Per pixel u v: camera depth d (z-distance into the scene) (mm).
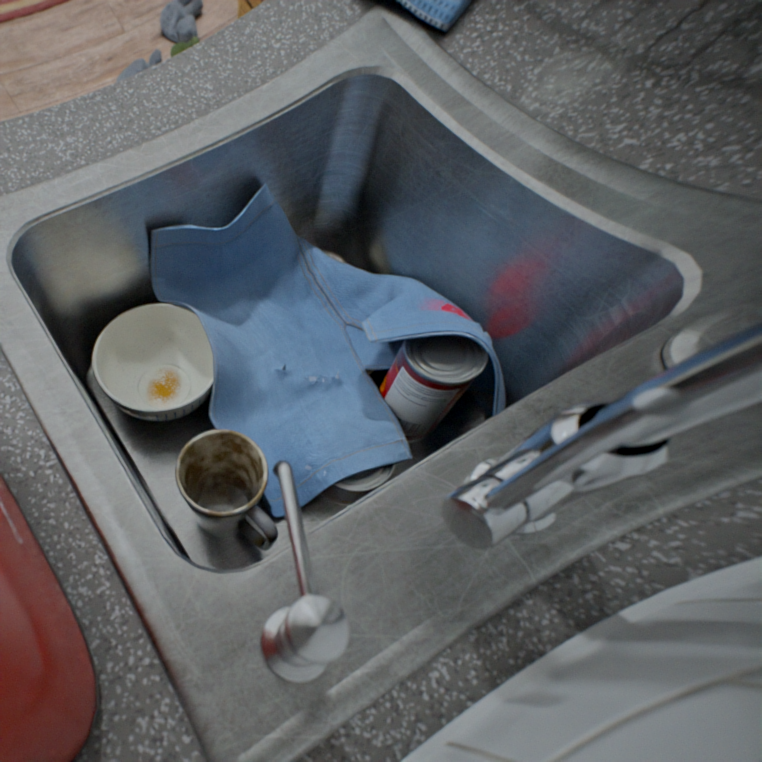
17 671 166
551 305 440
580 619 279
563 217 413
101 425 338
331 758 251
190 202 490
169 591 286
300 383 527
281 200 552
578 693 223
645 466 229
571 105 449
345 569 289
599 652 253
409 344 442
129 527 303
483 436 326
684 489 306
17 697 163
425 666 269
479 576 286
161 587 287
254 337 553
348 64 494
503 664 269
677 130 425
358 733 256
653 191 401
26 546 254
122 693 266
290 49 510
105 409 546
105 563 296
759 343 186
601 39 469
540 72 467
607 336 407
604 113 441
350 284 570
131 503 310
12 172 449
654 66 450
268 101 481
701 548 296
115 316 546
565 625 277
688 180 406
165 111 483
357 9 520
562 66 466
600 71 457
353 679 263
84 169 446
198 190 485
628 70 453
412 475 315
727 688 195
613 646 253
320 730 253
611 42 466
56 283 474
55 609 237
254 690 263
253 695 262
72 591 289
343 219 596
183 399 541
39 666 185
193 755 253
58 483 320
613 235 396
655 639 244
